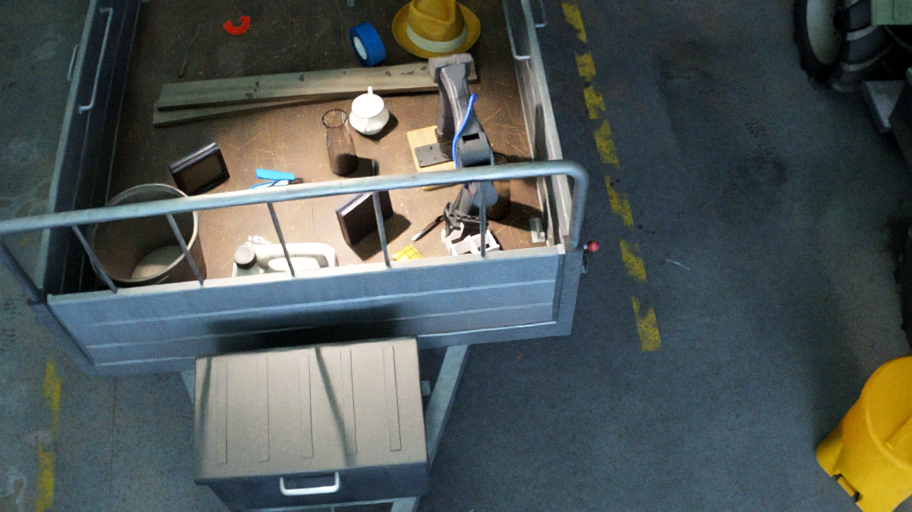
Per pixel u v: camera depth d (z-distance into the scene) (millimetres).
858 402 2506
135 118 2747
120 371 2356
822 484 2672
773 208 3198
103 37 2643
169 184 2611
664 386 2858
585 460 2740
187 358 2328
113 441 2782
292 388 2064
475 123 2174
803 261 3083
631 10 3716
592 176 3277
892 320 2956
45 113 3504
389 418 2021
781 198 3220
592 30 3655
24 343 2964
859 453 2455
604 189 3247
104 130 2613
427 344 2390
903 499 2569
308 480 2030
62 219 1785
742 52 3592
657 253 3109
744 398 2829
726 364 2892
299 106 2749
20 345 2960
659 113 3425
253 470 1963
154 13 2994
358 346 2116
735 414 2802
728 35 3642
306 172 2620
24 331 2988
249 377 2079
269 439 2001
